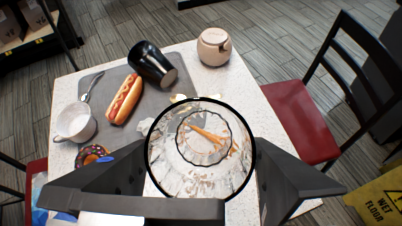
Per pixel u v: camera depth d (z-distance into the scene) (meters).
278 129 0.552
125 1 2.440
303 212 0.434
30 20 1.444
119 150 0.140
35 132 1.509
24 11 1.405
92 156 0.515
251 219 0.438
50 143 0.574
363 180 1.144
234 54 0.714
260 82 1.619
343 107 1.444
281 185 0.093
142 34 2.041
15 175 1.318
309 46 1.814
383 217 0.879
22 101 1.697
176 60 0.712
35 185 0.784
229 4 2.240
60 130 0.550
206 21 2.085
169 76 0.622
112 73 0.702
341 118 1.397
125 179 0.125
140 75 0.687
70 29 1.832
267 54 1.781
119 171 0.118
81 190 0.080
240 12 2.144
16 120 1.587
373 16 2.069
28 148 1.435
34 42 1.472
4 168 1.351
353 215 1.042
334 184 0.074
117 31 2.107
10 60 1.825
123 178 0.122
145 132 0.539
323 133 0.829
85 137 0.555
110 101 0.638
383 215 0.879
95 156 0.514
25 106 1.662
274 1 2.246
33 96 1.717
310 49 1.792
